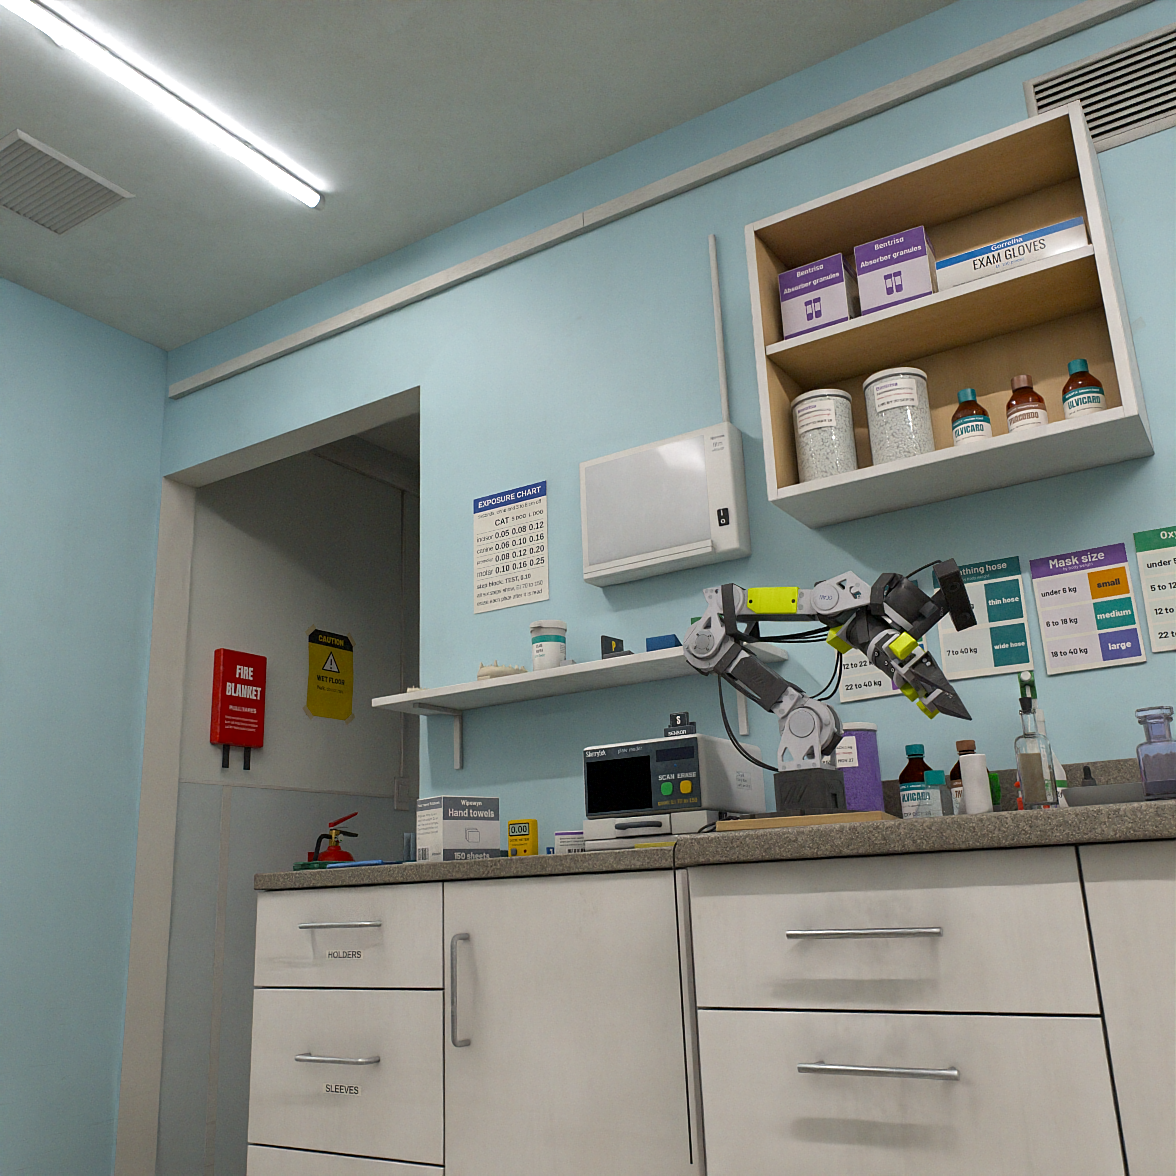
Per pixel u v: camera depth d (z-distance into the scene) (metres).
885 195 2.016
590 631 2.365
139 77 2.291
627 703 2.278
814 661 2.076
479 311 2.745
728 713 2.150
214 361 3.303
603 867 1.668
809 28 2.256
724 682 2.168
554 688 2.292
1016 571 1.904
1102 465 1.863
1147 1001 1.191
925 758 1.927
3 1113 2.626
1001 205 2.053
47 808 2.852
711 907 1.485
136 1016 2.942
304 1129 1.889
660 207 2.502
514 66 2.326
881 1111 1.315
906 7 2.212
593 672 2.145
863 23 2.248
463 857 1.993
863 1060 1.338
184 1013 3.080
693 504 2.214
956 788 1.788
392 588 4.137
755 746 2.023
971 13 2.179
